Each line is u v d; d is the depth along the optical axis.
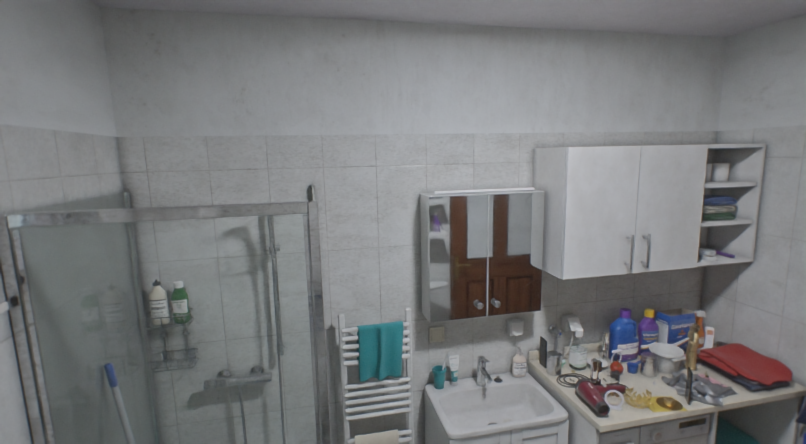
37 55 1.305
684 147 2.072
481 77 2.117
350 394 2.120
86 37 1.607
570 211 1.990
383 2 1.742
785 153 2.126
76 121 1.504
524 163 2.238
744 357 2.242
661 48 2.309
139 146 1.836
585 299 2.452
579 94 2.246
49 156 1.336
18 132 1.200
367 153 2.052
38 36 1.315
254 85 1.898
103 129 1.699
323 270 2.094
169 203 1.896
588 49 2.218
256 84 1.899
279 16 1.877
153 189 1.874
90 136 1.594
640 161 2.031
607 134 2.318
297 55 1.917
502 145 2.196
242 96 1.894
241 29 1.852
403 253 2.170
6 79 1.164
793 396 2.047
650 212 2.087
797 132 2.068
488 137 2.173
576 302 2.441
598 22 2.071
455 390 2.232
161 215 1.163
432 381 2.318
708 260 2.262
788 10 1.951
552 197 2.086
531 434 1.982
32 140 1.258
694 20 2.071
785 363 2.181
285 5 1.752
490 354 2.371
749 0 1.809
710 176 2.338
